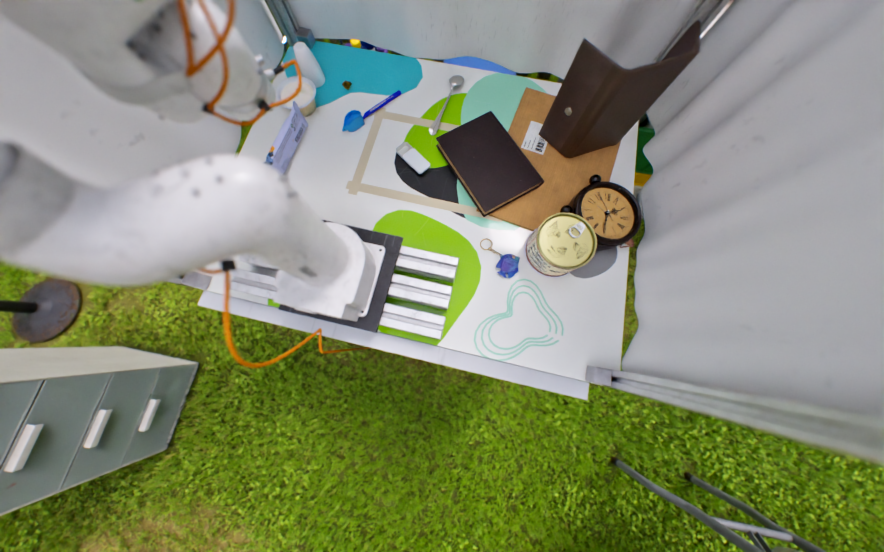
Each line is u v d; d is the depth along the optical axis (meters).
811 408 0.207
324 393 1.151
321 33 0.646
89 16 0.180
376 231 0.489
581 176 0.558
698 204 0.418
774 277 0.290
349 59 0.640
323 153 0.581
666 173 0.491
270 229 0.226
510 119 0.597
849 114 0.263
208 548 1.026
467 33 0.592
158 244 0.199
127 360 1.009
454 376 1.155
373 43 0.645
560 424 1.115
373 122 0.598
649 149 0.559
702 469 1.073
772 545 1.005
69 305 1.227
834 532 1.021
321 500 1.043
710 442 1.076
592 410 1.119
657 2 0.478
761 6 0.388
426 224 0.540
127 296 1.256
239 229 0.211
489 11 0.544
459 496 1.058
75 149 0.363
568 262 0.455
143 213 0.191
